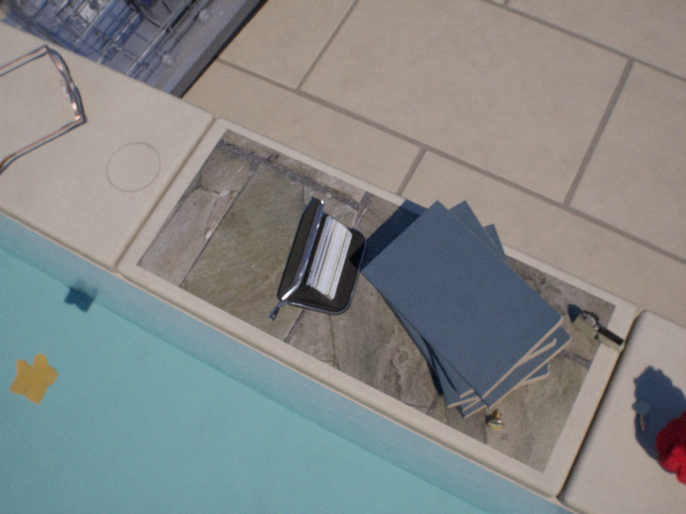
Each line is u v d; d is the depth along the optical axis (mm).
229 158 1000
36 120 1045
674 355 873
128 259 957
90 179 1004
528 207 1525
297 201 971
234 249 951
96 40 1633
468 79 1647
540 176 1551
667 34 1668
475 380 750
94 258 967
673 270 1459
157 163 1007
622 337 886
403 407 869
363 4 1739
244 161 997
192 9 1607
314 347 899
